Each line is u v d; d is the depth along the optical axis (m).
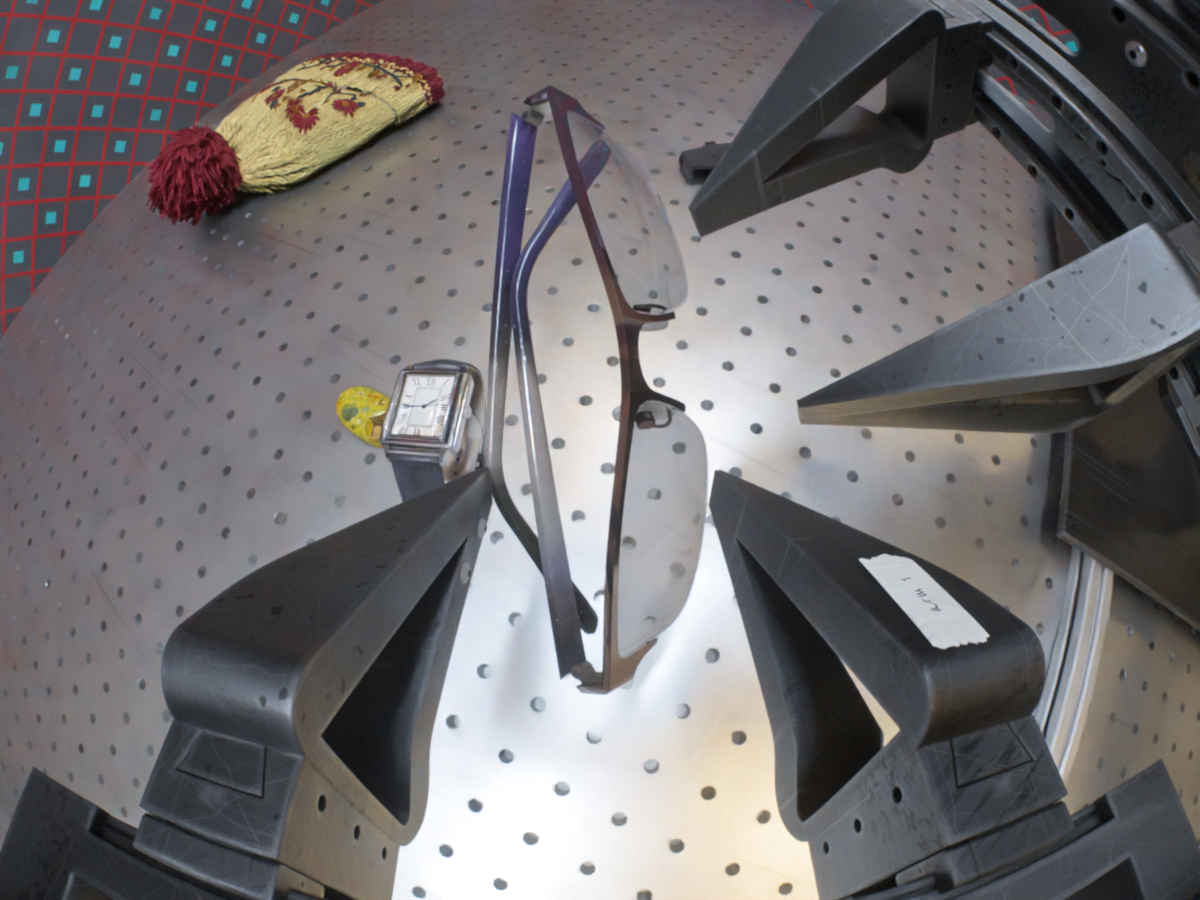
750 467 0.234
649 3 0.486
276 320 0.281
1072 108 0.066
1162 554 0.176
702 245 0.293
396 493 0.232
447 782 0.179
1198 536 0.177
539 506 0.114
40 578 0.209
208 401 0.260
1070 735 0.153
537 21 0.465
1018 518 0.218
